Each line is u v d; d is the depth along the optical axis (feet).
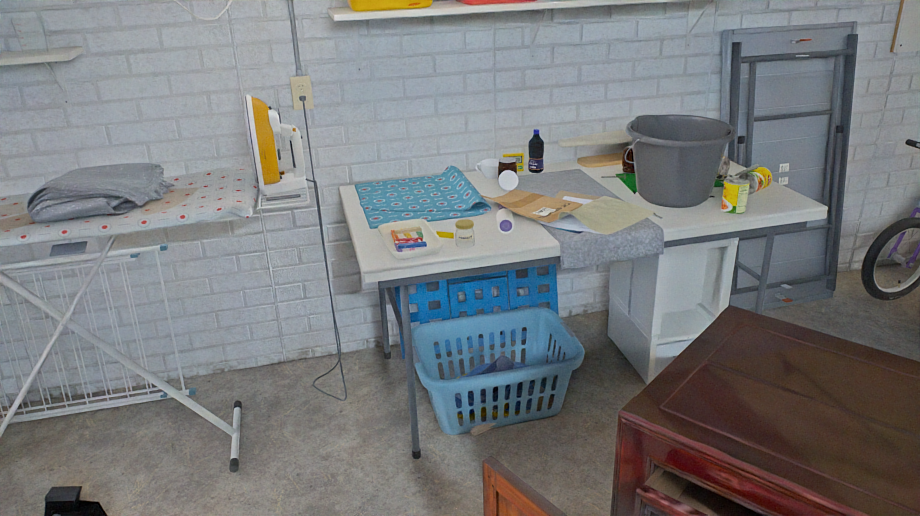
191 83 7.718
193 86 7.735
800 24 9.302
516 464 7.457
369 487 7.212
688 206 7.473
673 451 3.237
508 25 8.353
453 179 8.320
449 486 7.189
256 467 7.540
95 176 6.653
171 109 7.774
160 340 8.838
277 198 6.728
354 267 9.102
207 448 7.849
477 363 8.735
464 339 8.609
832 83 9.449
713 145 6.986
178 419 8.348
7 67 7.206
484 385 7.453
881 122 10.296
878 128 10.324
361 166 8.583
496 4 7.428
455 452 7.662
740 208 7.241
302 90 7.901
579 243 6.776
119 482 7.386
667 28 8.856
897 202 10.988
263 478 7.381
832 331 9.672
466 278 9.362
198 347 9.022
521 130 8.917
